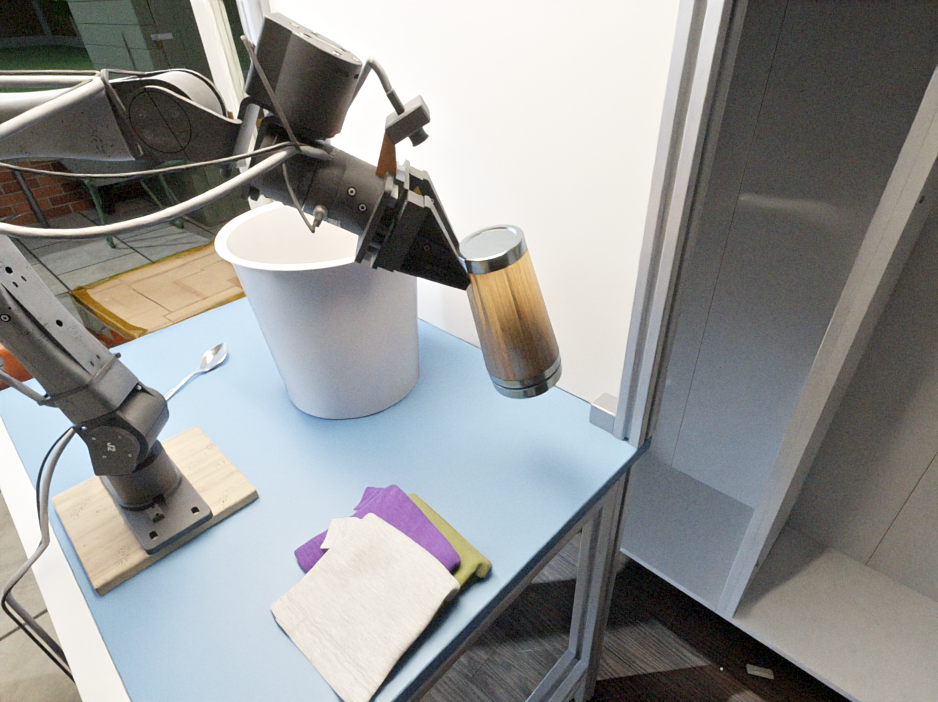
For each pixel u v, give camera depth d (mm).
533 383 569
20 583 1511
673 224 544
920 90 888
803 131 1020
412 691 501
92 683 508
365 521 596
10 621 1420
